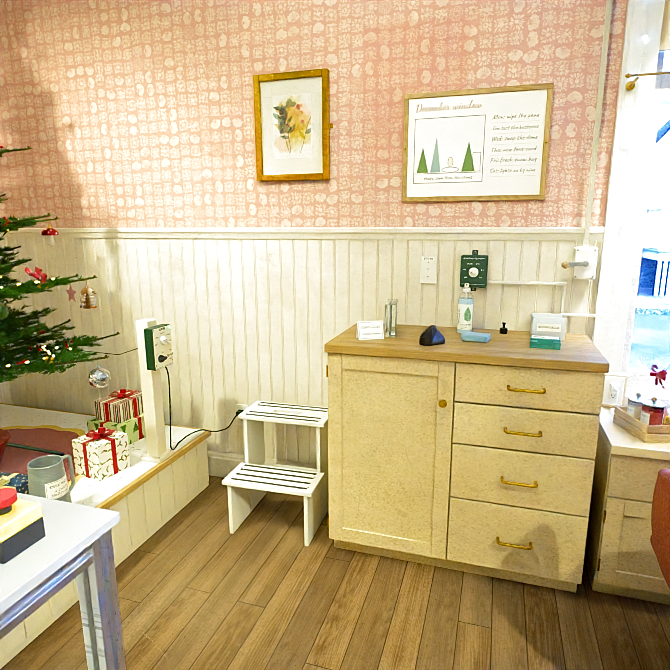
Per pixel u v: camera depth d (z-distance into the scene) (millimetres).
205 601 1805
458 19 1951
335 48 2106
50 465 1784
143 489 2112
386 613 1747
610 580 1766
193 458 2452
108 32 2392
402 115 2081
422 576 1932
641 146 1844
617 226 1918
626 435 1737
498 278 2096
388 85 2074
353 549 2085
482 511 1822
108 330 2742
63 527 763
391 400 1847
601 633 1660
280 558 2038
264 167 2286
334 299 2327
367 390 1866
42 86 2558
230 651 1592
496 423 1743
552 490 1733
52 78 2532
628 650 1593
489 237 2067
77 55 2465
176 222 2490
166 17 2294
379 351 1800
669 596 1778
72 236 2678
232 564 2003
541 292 2058
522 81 1930
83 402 2897
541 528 1771
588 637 1643
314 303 2359
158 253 2553
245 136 2297
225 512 2368
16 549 695
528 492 1759
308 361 2429
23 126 2641
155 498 2188
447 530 1900
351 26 2070
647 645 1612
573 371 1636
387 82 2073
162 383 2707
